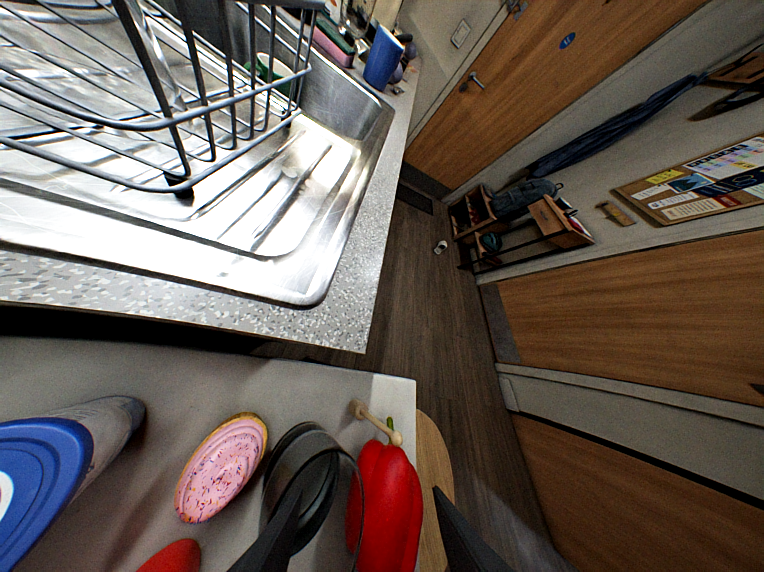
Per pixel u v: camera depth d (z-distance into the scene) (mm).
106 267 116
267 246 171
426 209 2215
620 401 995
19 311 530
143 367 211
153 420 200
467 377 1274
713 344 905
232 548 193
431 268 1696
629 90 1498
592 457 1012
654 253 1119
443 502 83
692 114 1333
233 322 129
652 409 935
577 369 1131
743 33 1330
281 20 444
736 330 890
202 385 222
